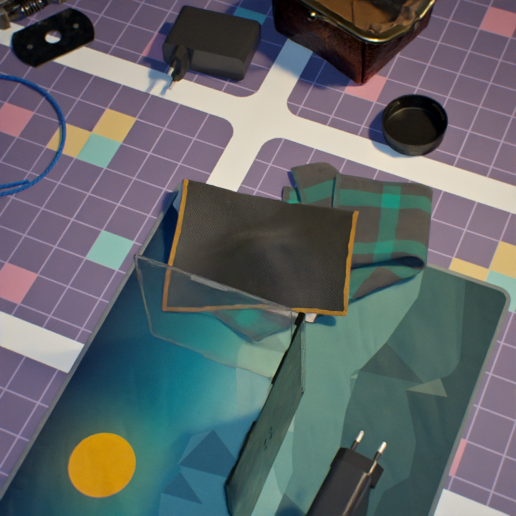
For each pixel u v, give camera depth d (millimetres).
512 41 1129
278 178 1050
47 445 913
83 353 956
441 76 1108
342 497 790
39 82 1125
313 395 927
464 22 1145
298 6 1086
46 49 1145
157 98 1108
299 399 917
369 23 1136
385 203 1013
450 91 1098
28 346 965
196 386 935
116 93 1113
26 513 883
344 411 918
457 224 1014
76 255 1013
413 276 984
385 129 1051
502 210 1021
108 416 924
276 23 1131
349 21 1140
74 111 1103
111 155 1072
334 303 953
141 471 897
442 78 1107
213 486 888
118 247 1015
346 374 936
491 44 1128
